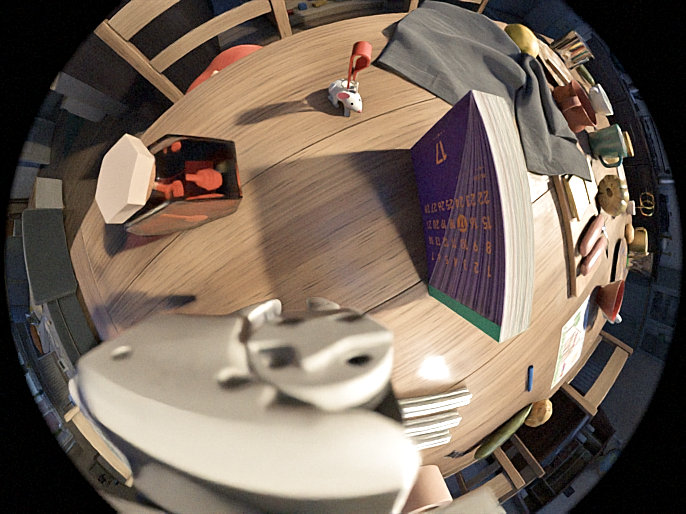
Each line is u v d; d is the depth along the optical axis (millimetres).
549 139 194
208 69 245
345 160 195
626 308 642
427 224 197
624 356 220
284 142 189
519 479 222
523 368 252
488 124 86
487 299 117
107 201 68
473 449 281
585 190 185
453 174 133
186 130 177
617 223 239
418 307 219
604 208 198
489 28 139
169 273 199
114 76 256
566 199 199
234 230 198
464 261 142
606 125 197
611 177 160
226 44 739
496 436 257
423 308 220
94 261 185
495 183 93
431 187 172
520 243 96
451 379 238
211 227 196
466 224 131
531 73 143
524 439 782
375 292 214
